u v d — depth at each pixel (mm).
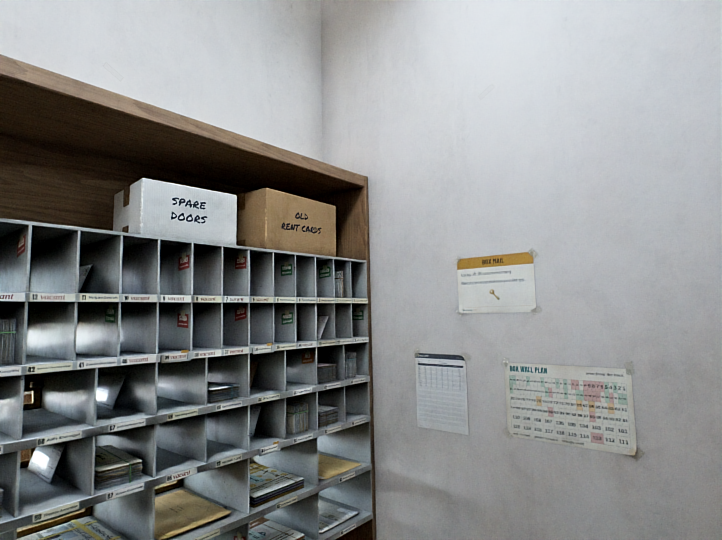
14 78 1045
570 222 1464
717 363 1206
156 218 1313
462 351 1678
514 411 1540
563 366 1448
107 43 1483
